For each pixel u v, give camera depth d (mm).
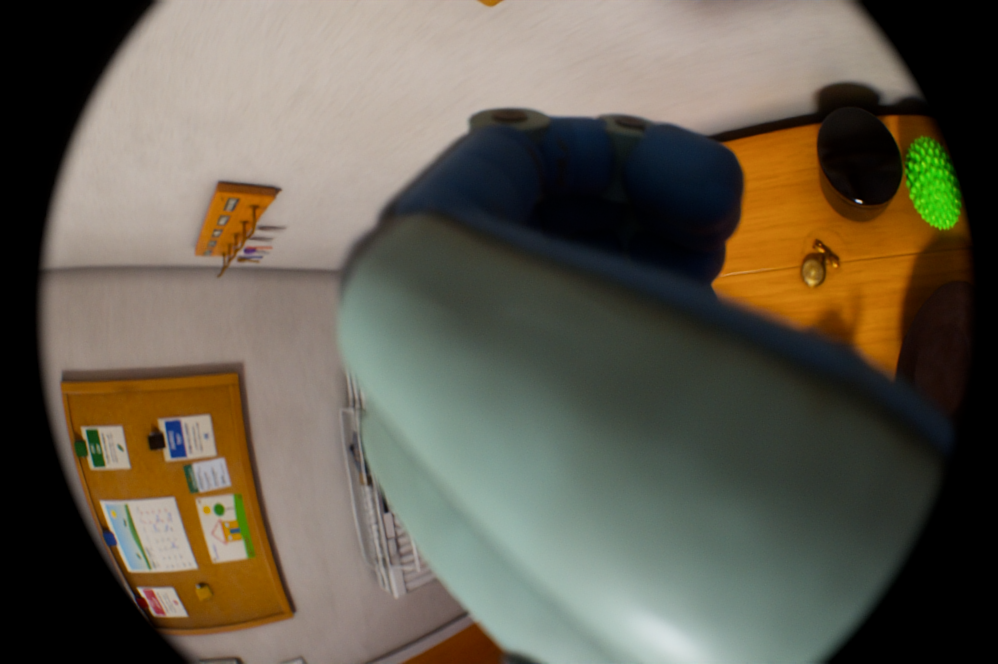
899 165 194
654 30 236
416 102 328
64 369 484
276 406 951
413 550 1068
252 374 911
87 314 563
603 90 326
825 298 318
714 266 67
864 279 287
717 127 388
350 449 1049
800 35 200
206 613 638
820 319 323
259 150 358
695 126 390
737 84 296
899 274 257
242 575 767
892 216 257
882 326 273
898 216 251
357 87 289
